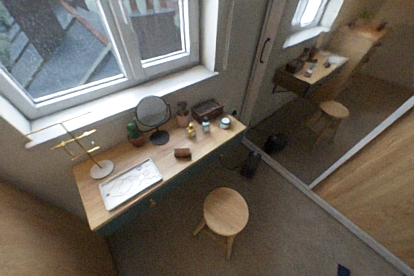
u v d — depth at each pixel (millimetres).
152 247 1232
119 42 773
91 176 780
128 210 730
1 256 487
